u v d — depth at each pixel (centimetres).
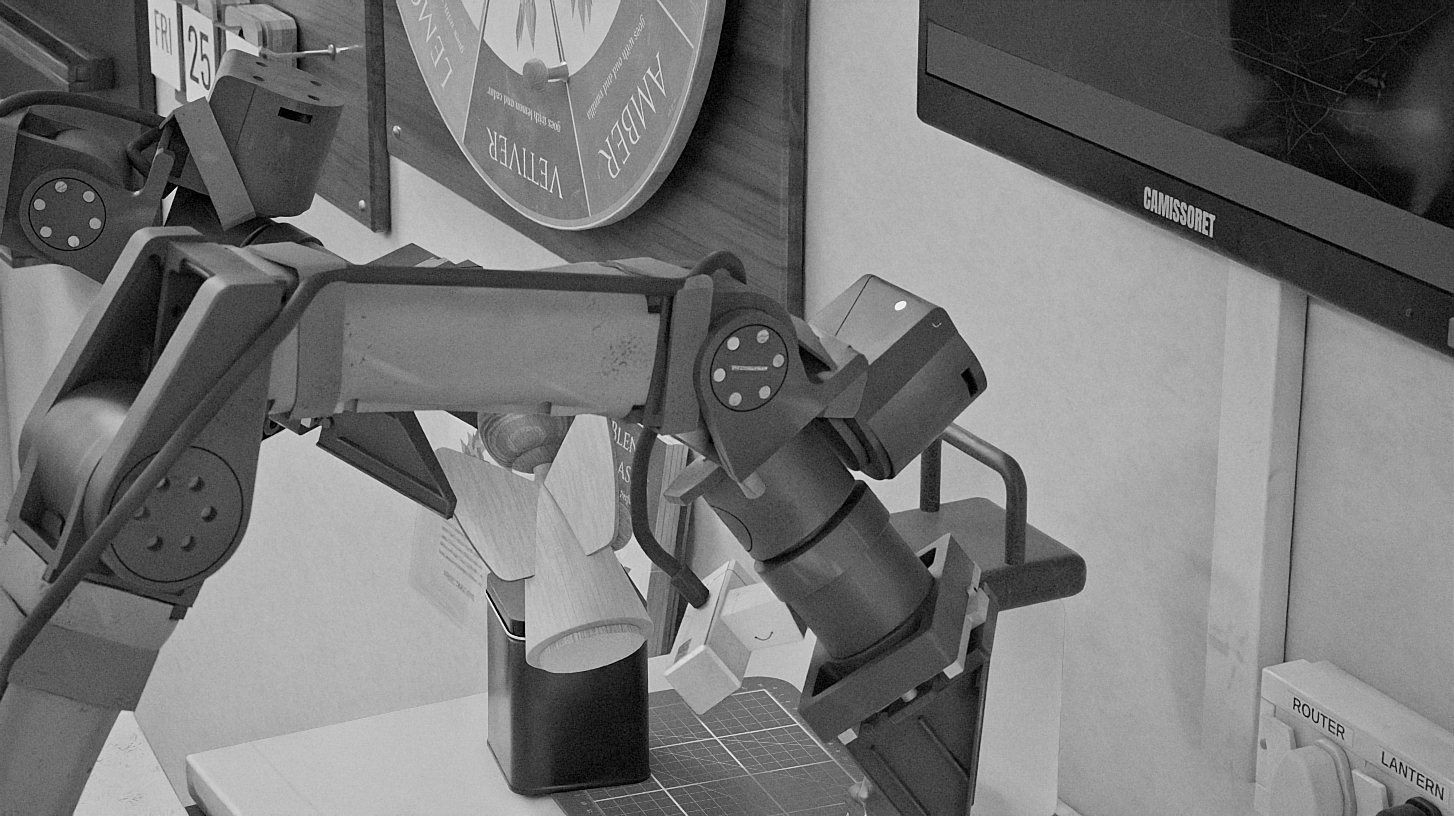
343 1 256.7
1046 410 181.1
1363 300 145.6
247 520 130.1
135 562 128.2
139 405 127.4
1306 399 160.7
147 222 168.2
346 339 131.7
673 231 213.4
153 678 332.5
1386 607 157.7
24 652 128.3
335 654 285.3
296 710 296.3
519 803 184.4
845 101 195.0
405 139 250.1
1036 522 183.7
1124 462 175.2
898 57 189.0
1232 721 167.0
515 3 222.6
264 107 167.6
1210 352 167.0
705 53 201.0
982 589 152.1
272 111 167.6
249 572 301.8
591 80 214.2
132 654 130.7
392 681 274.4
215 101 167.5
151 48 288.8
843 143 196.0
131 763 188.4
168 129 171.1
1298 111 147.5
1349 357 157.3
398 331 132.9
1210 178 153.9
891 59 189.7
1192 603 171.7
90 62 307.4
